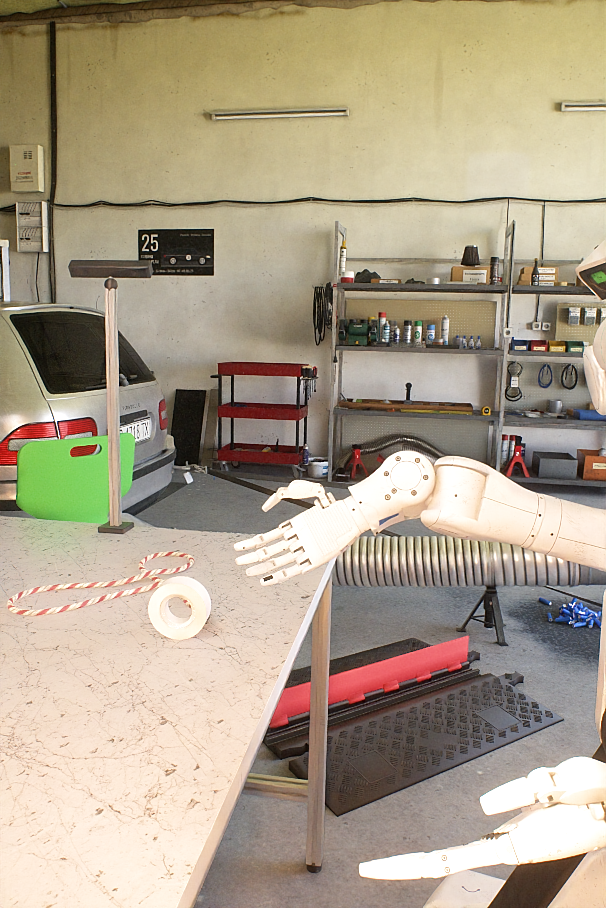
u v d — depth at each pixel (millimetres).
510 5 5685
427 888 1560
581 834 405
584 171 5796
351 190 6160
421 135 5980
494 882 1089
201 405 6664
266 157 6243
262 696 846
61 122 6524
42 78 6488
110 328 1469
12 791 653
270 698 851
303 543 989
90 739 745
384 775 1962
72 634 1006
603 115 5698
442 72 5866
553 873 770
